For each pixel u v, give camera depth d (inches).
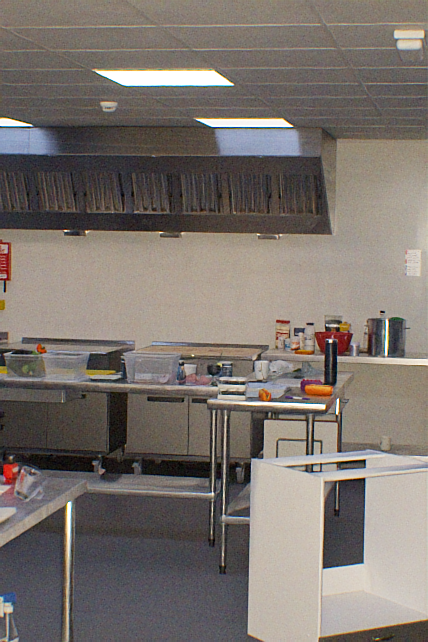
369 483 228.77
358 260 401.81
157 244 412.40
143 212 403.81
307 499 204.33
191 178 396.80
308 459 217.82
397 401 401.96
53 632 231.70
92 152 369.99
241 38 206.22
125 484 307.16
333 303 403.81
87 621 238.76
